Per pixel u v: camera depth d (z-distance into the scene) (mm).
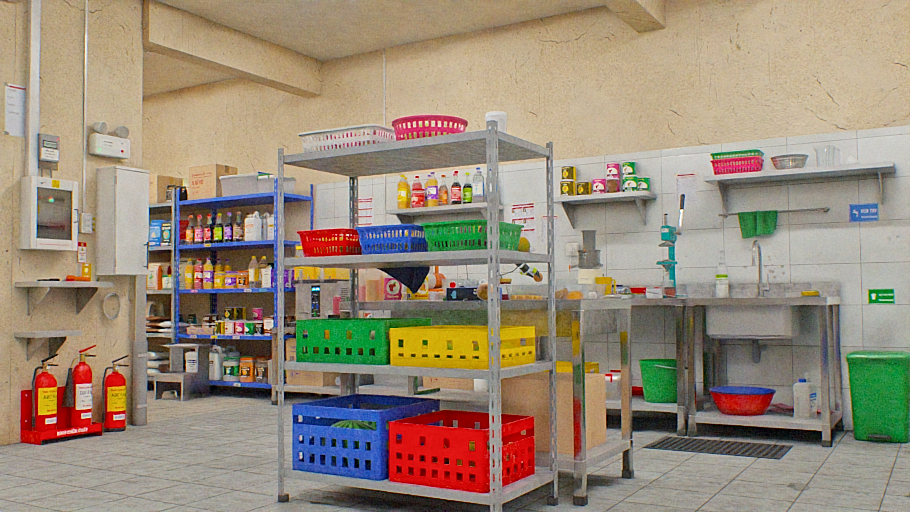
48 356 4984
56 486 3659
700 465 3999
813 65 5152
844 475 3737
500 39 6285
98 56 5341
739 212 5288
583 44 5940
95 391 5252
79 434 5095
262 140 7495
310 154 3330
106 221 5235
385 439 3167
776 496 3362
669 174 5589
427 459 3036
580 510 3177
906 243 4857
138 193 5339
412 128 3157
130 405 5473
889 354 4551
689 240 5507
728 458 4164
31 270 4907
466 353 2984
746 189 5331
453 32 6439
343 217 6991
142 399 5440
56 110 5077
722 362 5372
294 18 6081
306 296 6628
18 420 4811
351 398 3694
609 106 5826
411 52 6697
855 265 4992
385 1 5752
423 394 3946
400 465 3098
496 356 2871
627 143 5750
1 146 4772
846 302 5011
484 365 2943
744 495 3386
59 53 5104
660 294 5038
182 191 7620
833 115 5085
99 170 5288
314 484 3668
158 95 8230
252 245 6992
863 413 4616
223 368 7069
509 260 3106
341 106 7045
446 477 3134
